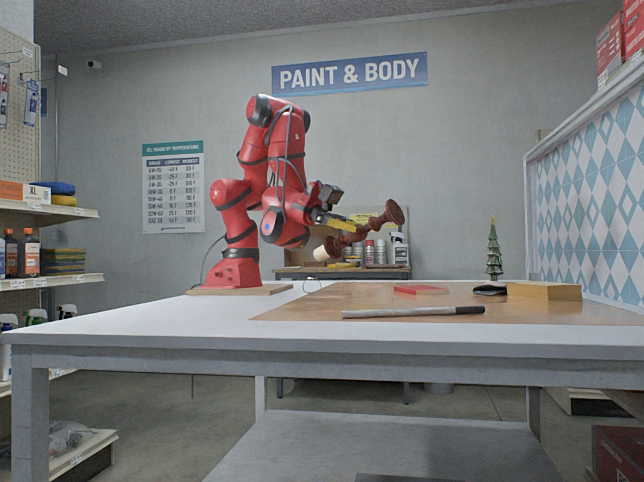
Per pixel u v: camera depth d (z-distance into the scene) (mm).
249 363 799
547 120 3328
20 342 874
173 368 826
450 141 3456
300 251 3618
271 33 3726
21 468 880
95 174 4033
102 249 4006
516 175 3361
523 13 3373
